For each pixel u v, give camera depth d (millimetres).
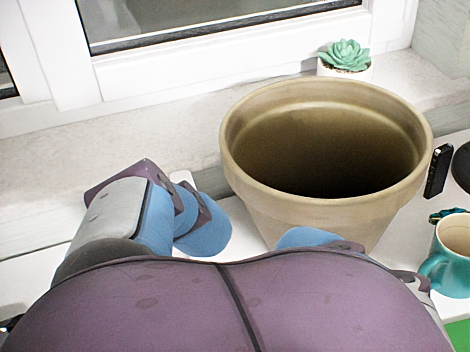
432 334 85
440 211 867
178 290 79
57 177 765
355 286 83
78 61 768
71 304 79
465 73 956
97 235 105
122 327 73
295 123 799
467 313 739
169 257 90
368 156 805
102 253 95
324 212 605
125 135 834
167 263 86
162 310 75
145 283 81
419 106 918
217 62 859
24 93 790
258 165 785
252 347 72
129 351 70
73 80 783
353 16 912
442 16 925
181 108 886
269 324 76
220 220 191
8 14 713
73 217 817
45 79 789
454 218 748
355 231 658
